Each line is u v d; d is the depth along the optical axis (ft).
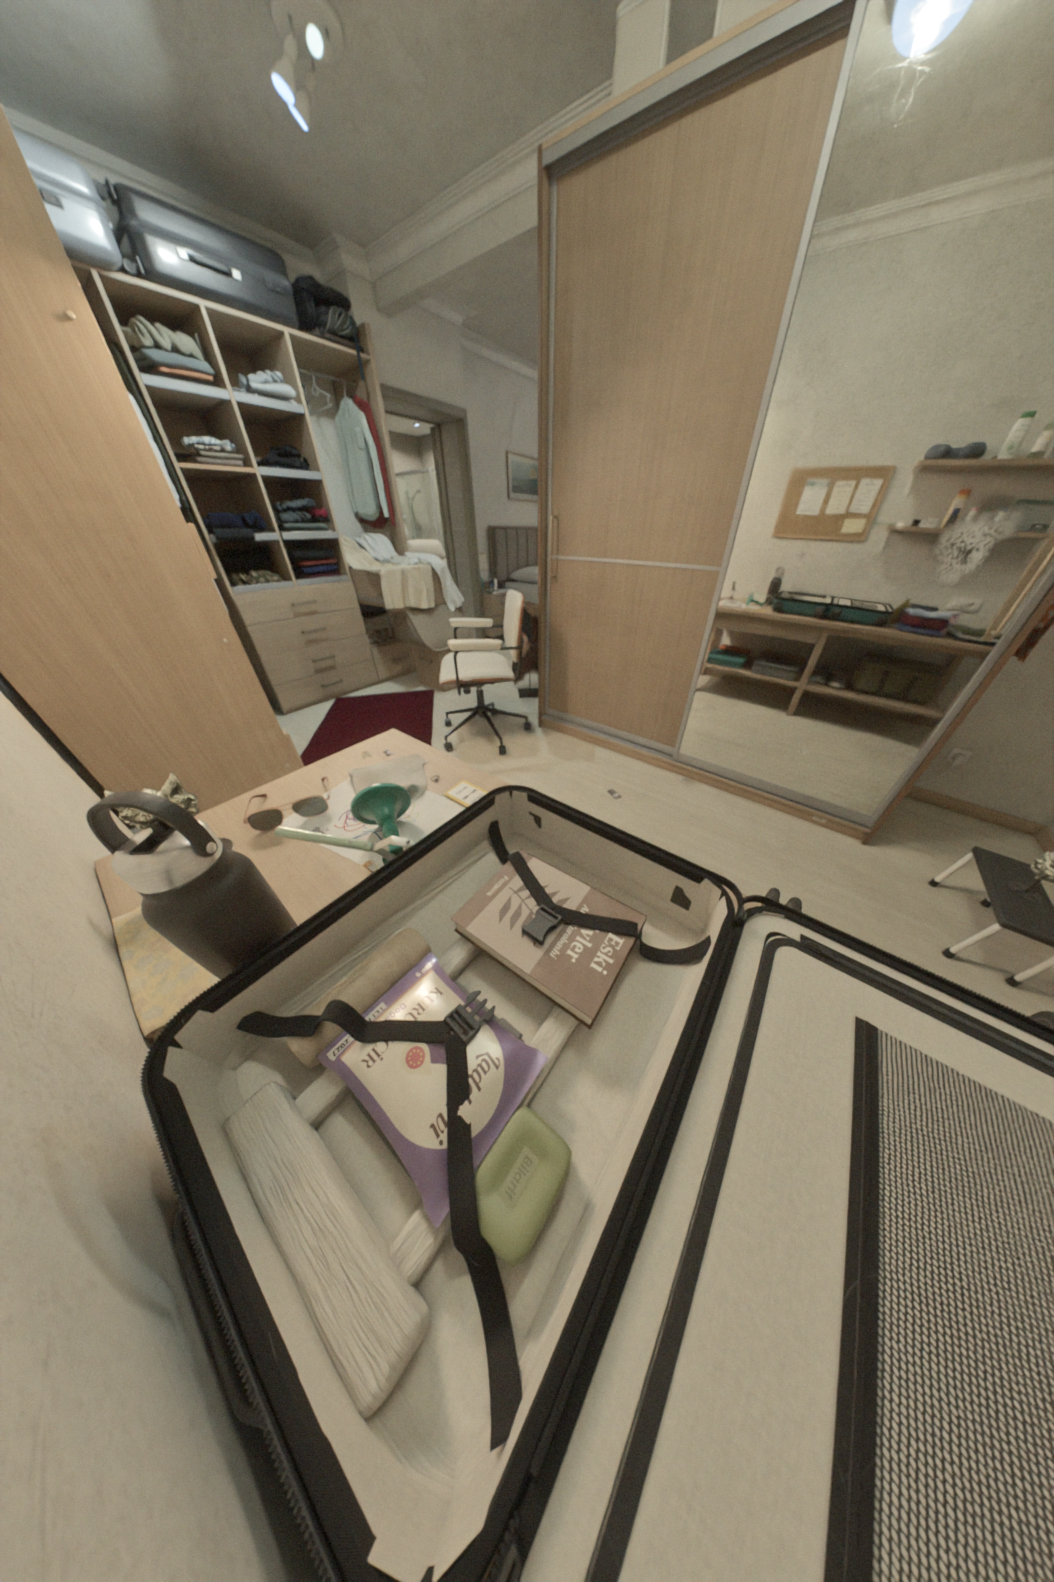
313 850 1.946
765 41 2.566
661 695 6.352
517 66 3.932
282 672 8.319
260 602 7.466
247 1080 1.076
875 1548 0.421
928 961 3.825
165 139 4.595
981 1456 0.471
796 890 4.632
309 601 8.132
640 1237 0.660
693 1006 1.015
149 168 4.985
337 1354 0.633
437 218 6.040
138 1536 0.372
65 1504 0.347
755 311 3.503
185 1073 0.912
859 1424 0.494
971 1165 0.737
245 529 6.760
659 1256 0.648
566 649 7.062
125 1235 0.640
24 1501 0.326
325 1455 0.481
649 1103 0.933
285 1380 0.523
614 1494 0.460
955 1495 0.446
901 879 4.784
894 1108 0.822
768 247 3.234
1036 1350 0.543
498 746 7.294
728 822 5.723
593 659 6.814
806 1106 0.833
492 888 1.548
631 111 3.150
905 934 4.100
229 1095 1.019
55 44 3.485
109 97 4.036
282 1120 0.918
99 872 1.779
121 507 2.948
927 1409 0.506
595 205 3.749
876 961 1.133
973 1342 0.554
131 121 4.330
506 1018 1.271
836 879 4.784
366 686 10.295
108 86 3.922
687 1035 0.954
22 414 2.392
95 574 2.973
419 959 1.343
